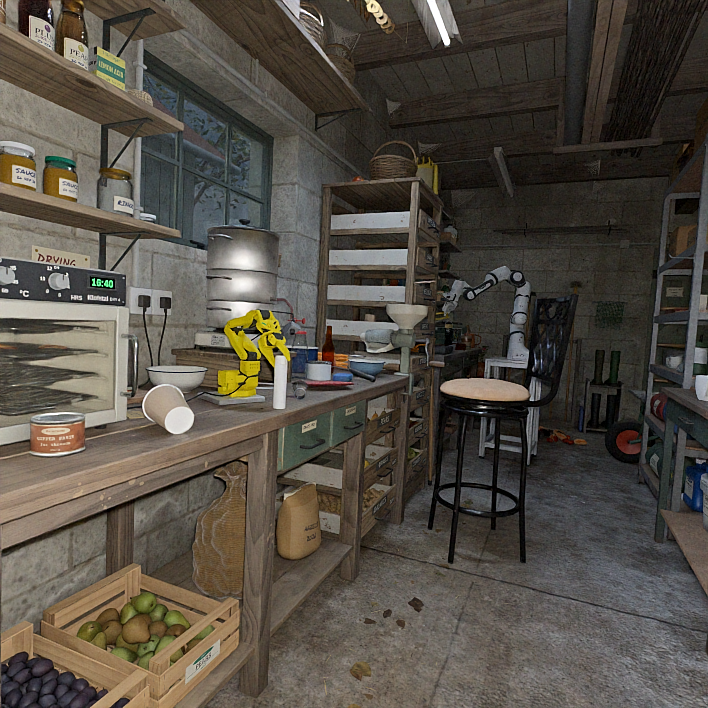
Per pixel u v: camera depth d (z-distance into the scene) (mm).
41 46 1043
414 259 2507
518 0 2431
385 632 1618
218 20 1810
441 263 4855
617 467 3794
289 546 1741
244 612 1307
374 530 2409
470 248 5797
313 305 2737
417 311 2212
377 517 2201
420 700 1332
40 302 828
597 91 2397
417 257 2538
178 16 1389
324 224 2705
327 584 1894
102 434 942
